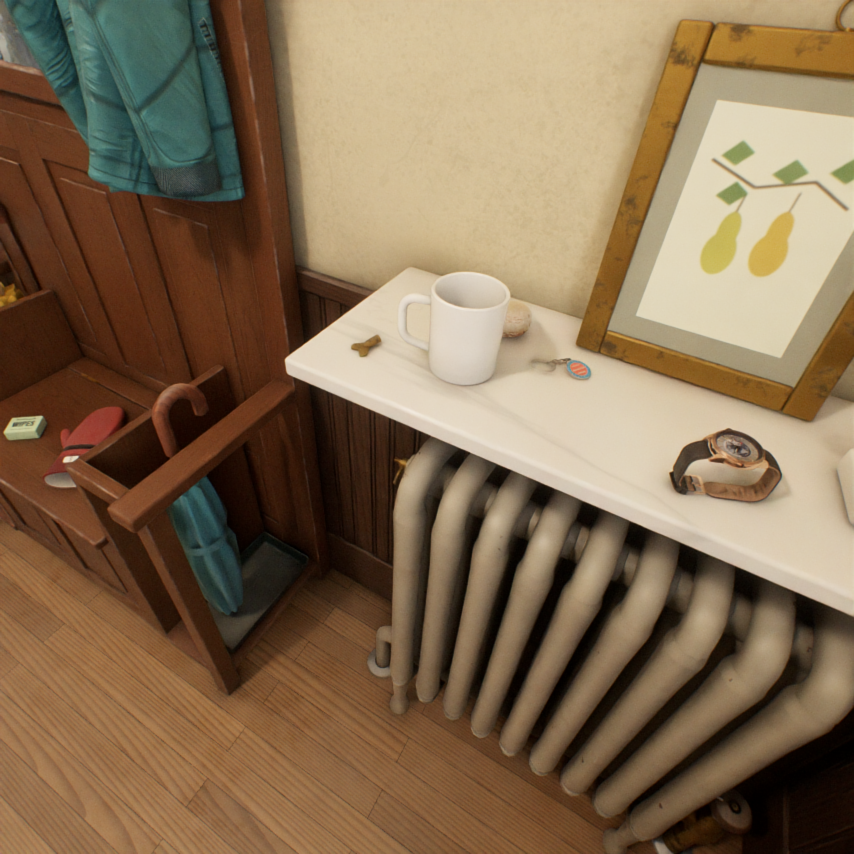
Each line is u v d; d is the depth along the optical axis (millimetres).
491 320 521
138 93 608
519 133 607
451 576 773
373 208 765
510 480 700
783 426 549
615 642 651
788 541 438
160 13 584
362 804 1086
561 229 645
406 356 611
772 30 443
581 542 679
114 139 667
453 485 699
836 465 509
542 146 602
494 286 561
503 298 550
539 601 694
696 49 471
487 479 790
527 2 533
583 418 543
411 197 724
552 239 658
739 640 624
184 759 1131
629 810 982
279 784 1105
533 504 719
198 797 1083
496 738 1189
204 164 693
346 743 1167
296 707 1218
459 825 1068
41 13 621
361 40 638
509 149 623
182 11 601
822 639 566
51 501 1058
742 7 459
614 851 1034
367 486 1171
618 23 507
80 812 1057
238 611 1288
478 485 705
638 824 914
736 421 551
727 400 577
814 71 441
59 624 1337
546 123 587
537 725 1038
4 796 1072
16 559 1468
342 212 797
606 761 843
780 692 597
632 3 494
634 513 465
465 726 1205
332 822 1062
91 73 620
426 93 634
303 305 941
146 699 1215
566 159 597
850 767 858
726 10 465
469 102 615
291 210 845
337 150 740
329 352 609
